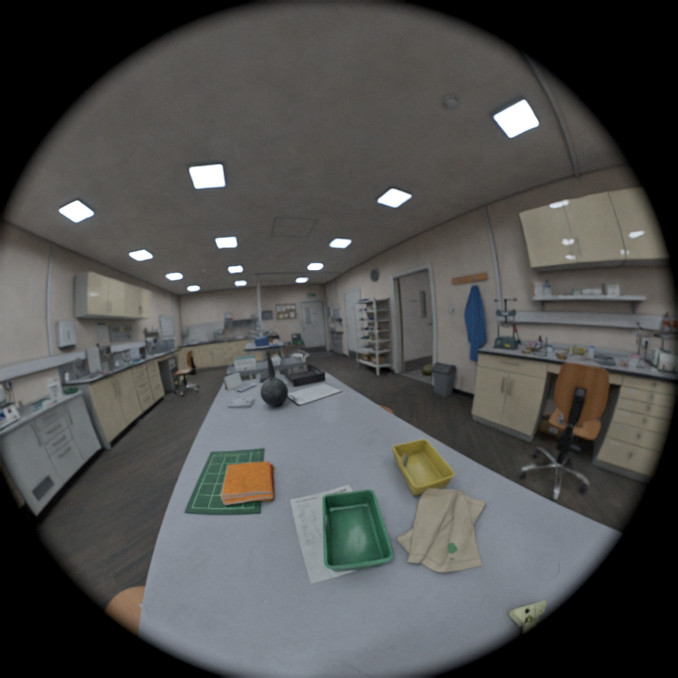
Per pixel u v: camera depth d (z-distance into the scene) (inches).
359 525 12.25
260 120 27.96
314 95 22.28
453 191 59.80
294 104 24.55
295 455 23.68
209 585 5.38
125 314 88.06
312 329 291.95
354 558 9.02
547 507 6.56
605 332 24.92
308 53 10.32
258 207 72.95
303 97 22.63
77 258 44.46
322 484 18.14
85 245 43.33
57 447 19.15
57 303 34.83
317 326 294.40
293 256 150.76
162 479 42.88
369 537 10.86
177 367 155.75
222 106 20.11
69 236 30.36
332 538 11.11
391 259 143.54
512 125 16.45
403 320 150.61
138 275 109.56
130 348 102.41
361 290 194.15
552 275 43.94
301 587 6.69
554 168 21.96
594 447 20.94
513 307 64.66
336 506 14.57
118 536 15.36
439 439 63.39
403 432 26.67
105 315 68.11
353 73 15.81
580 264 28.42
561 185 25.55
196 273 148.15
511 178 39.09
